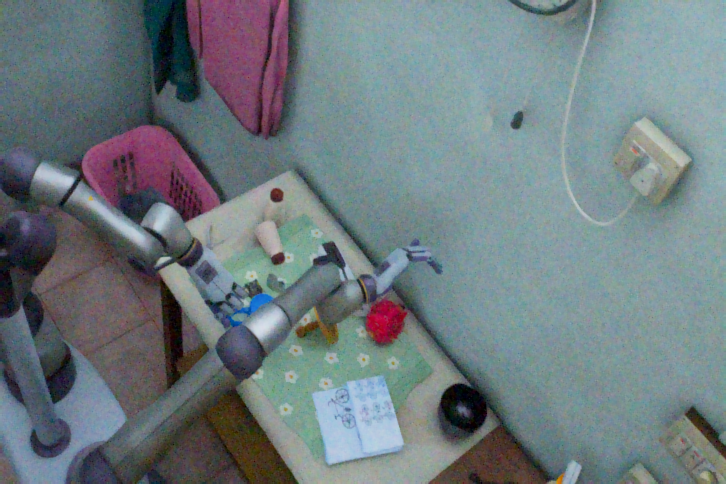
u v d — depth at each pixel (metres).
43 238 1.263
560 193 1.542
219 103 2.676
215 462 2.651
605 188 1.443
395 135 1.916
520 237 1.691
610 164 1.411
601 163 1.427
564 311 1.670
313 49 2.061
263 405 1.934
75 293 2.924
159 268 1.695
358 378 2.017
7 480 2.498
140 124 3.251
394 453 1.920
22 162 1.495
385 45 1.806
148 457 1.522
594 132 1.412
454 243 1.896
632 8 1.247
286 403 1.944
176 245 1.648
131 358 2.814
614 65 1.319
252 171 2.677
